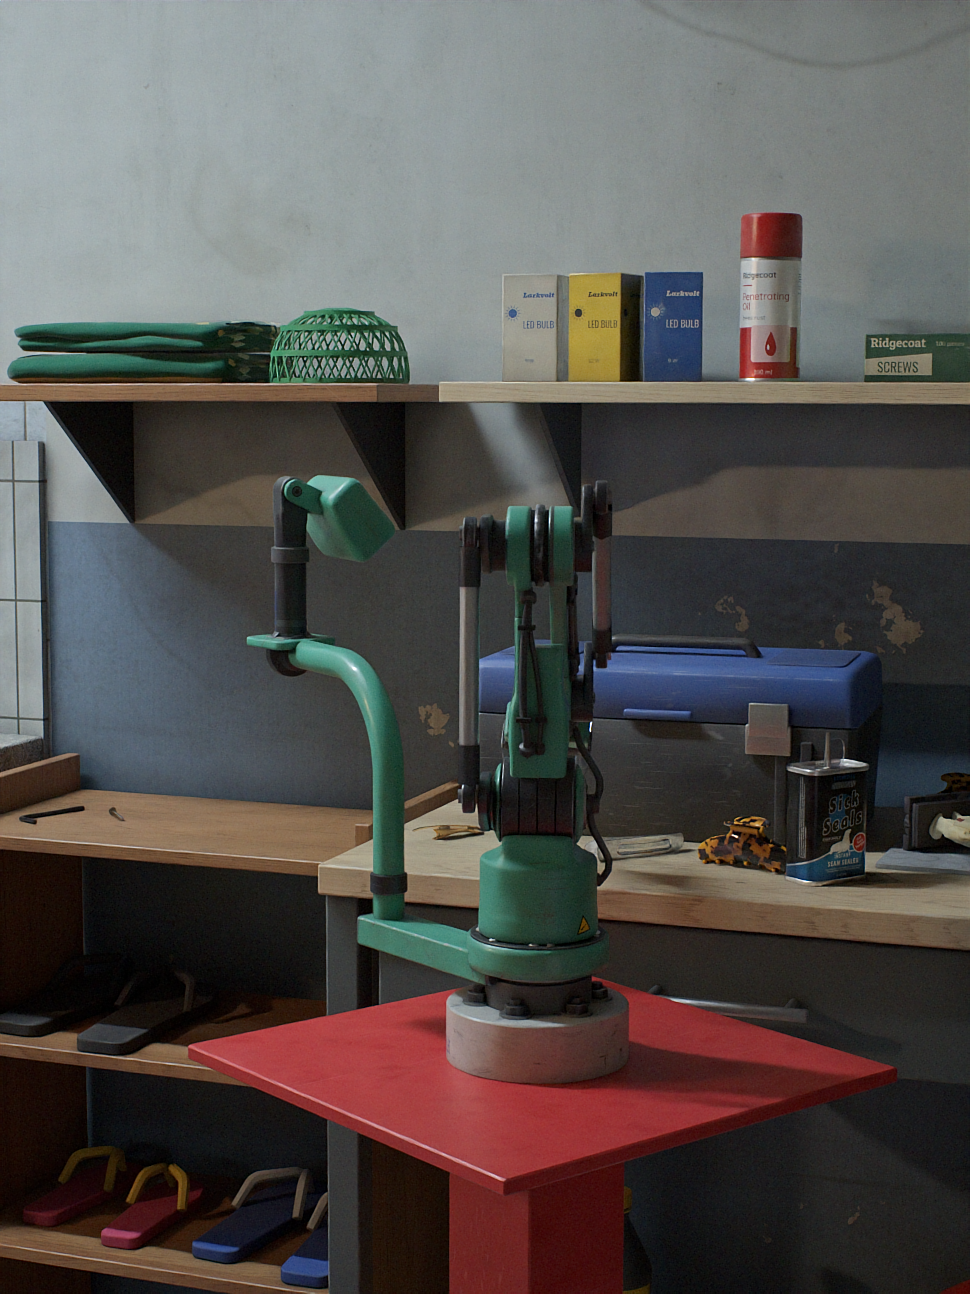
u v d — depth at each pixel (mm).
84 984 2714
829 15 2388
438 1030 1830
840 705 2180
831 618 2457
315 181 2614
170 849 2422
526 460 2560
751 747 2204
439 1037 1810
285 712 2701
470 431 2580
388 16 2561
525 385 2349
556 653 1704
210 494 2705
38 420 2777
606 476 2529
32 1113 2718
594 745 2259
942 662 2420
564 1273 1730
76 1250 2535
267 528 2683
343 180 2602
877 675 2321
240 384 2411
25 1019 2561
